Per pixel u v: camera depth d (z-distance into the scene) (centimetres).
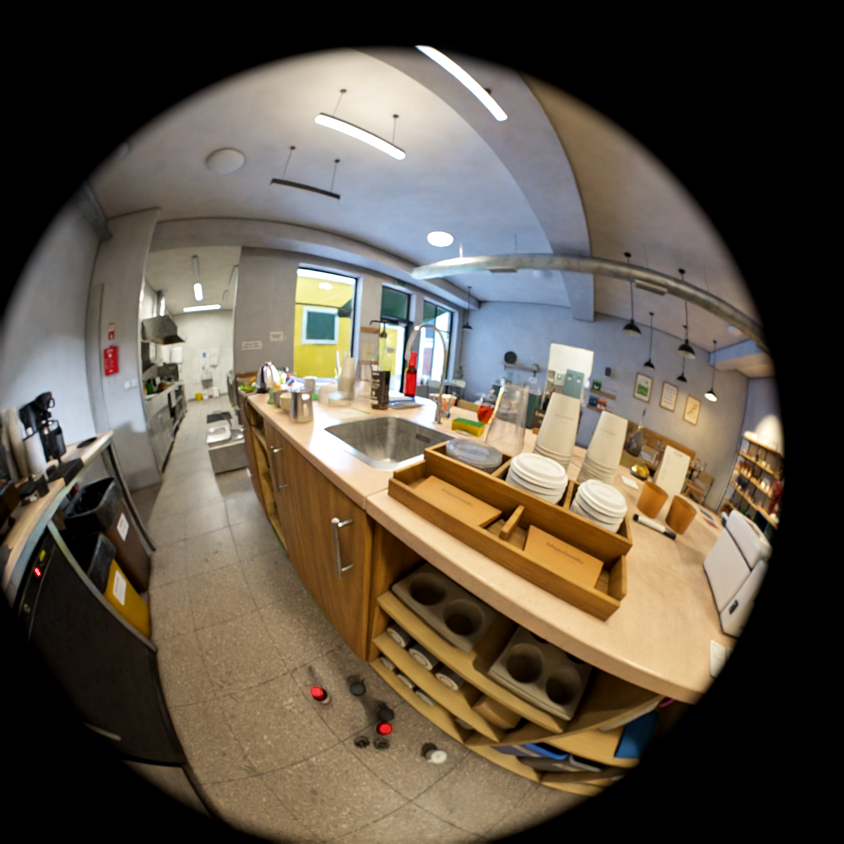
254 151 49.6
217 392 655.4
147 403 159.9
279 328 289.1
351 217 189.2
